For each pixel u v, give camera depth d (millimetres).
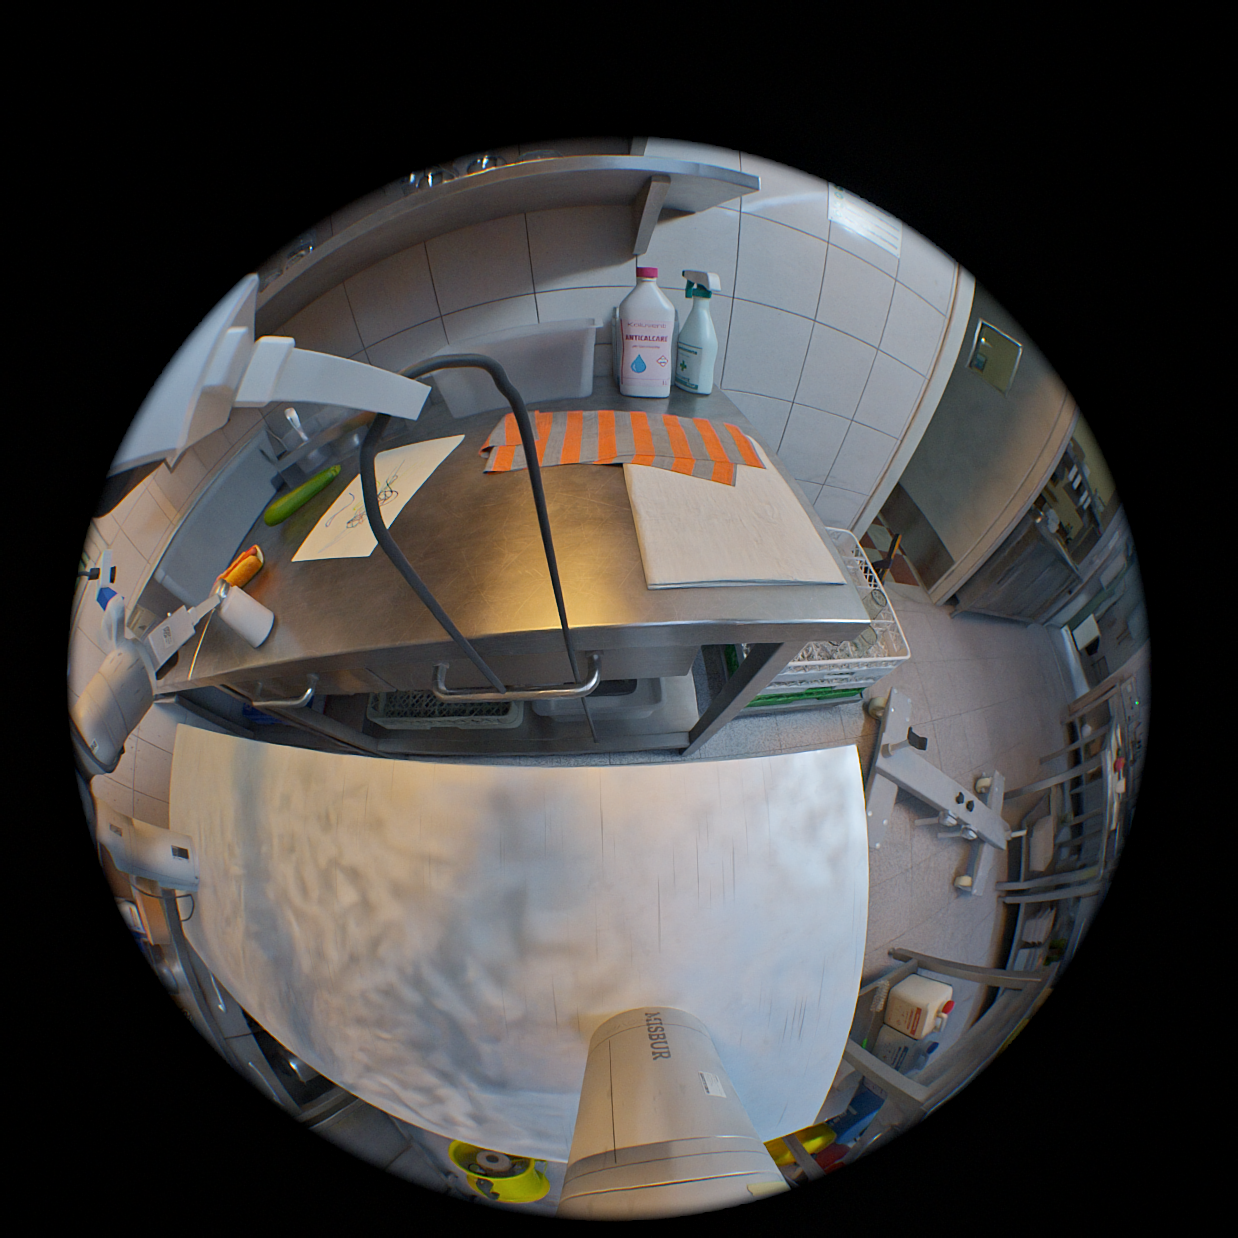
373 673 398
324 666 290
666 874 205
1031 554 602
